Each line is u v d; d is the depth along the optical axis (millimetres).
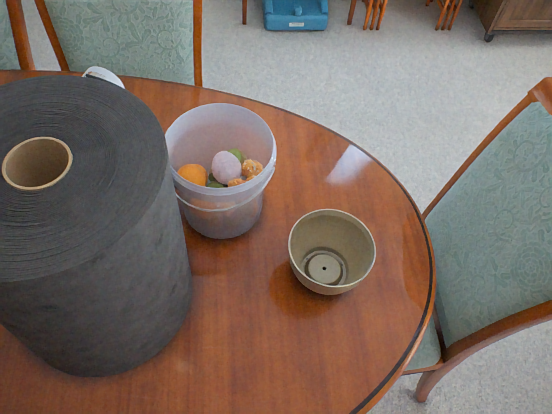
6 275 529
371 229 1051
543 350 1697
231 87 2320
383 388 874
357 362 892
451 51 2558
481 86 2423
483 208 1072
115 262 584
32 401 825
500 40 2632
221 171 953
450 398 1591
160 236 654
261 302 945
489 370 1648
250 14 2634
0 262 537
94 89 689
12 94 675
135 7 1275
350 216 943
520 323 963
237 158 983
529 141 981
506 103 2366
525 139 992
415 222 1067
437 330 1291
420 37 2608
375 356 900
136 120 662
